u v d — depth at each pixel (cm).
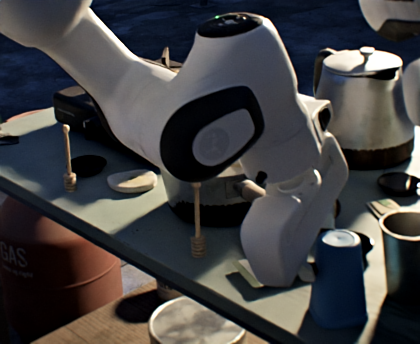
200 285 111.8
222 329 169.0
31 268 204.3
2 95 420.0
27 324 210.9
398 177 133.9
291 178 92.5
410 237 107.7
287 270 92.3
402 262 102.3
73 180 139.2
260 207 95.0
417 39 464.2
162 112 85.3
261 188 114.0
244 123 86.0
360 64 140.0
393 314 103.0
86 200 136.5
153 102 87.3
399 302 105.0
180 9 556.8
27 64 465.1
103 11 564.5
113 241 125.2
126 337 185.2
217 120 84.3
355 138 138.4
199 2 571.3
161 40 492.7
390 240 102.3
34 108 400.1
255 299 107.8
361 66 139.3
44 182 143.8
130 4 577.7
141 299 198.5
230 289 110.2
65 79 437.3
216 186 122.4
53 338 186.4
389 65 139.8
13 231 205.0
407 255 101.6
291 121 90.5
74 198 137.5
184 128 83.7
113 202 135.3
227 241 121.7
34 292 206.5
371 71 138.4
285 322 102.9
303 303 106.3
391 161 139.7
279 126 90.1
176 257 118.5
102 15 554.8
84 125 151.5
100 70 91.1
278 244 90.7
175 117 84.1
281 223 91.4
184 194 124.9
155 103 87.0
